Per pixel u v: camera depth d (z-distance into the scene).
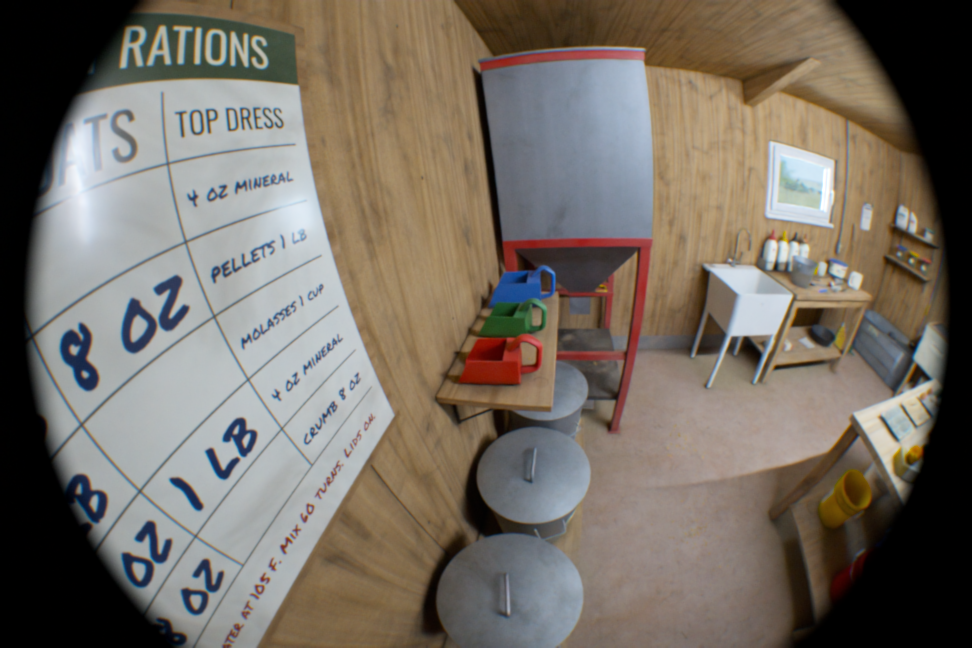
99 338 0.069
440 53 0.640
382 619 0.330
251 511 0.176
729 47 0.735
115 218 0.077
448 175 0.756
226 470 0.165
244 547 0.150
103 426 0.059
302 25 0.210
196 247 0.157
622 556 0.926
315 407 0.298
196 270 0.159
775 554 0.547
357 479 0.354
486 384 0.693
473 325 0.969
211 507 0.135
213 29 0.096
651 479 1.274
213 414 0.166
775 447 1.093
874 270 1.096
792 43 0.402
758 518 0.780
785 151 1.201
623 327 2.327
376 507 0.411
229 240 0.191
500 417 1.413
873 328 1.063
